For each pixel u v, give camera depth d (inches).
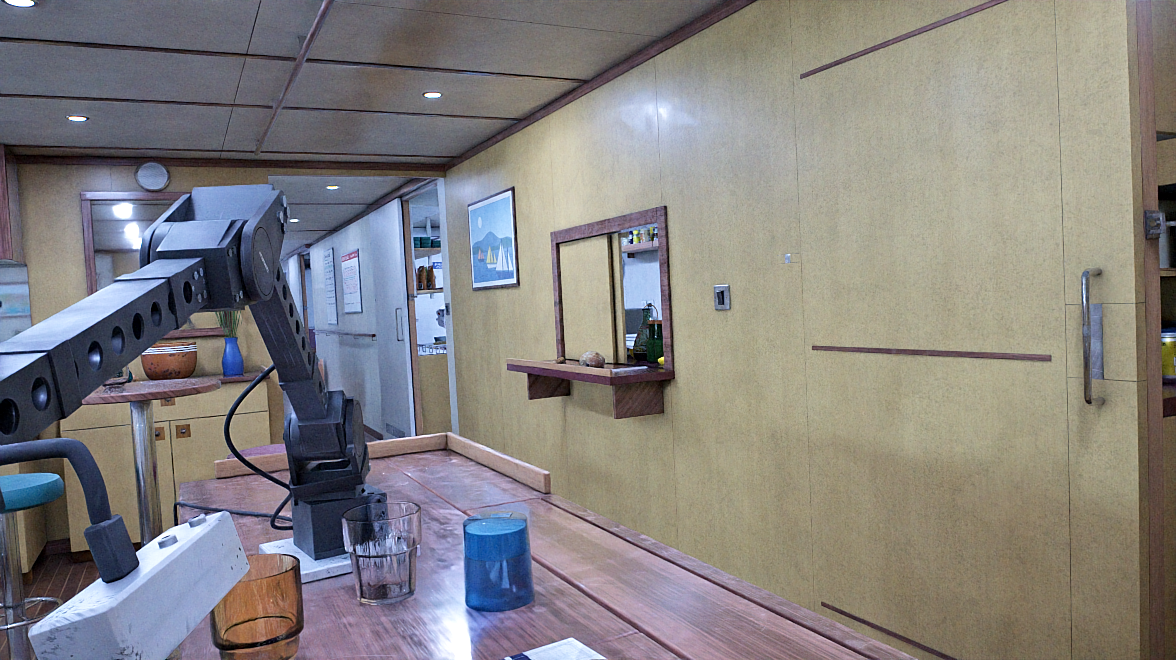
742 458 100.18
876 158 75.96
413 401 240.80
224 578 11.18
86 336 16.09
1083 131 58.40
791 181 86.59
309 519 38.20
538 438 157.55
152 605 9.28
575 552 39.00
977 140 66.27
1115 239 56.91
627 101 119.10
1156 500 57.95
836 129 80.25
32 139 146.66
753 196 94.95
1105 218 57.44
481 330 182.82
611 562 37.24
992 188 65.35
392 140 166.72
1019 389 64.40
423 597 33.97
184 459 161.79
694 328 107.63
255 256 24.22
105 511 9.61
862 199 77.86
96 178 165.26
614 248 127.98
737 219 97.93
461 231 190.75
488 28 101.87
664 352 113.79
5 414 14.97
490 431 181.96
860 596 81.49
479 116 149.66
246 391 35.24
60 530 163.33
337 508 38.66
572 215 137.84
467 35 104.09
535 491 52.00
